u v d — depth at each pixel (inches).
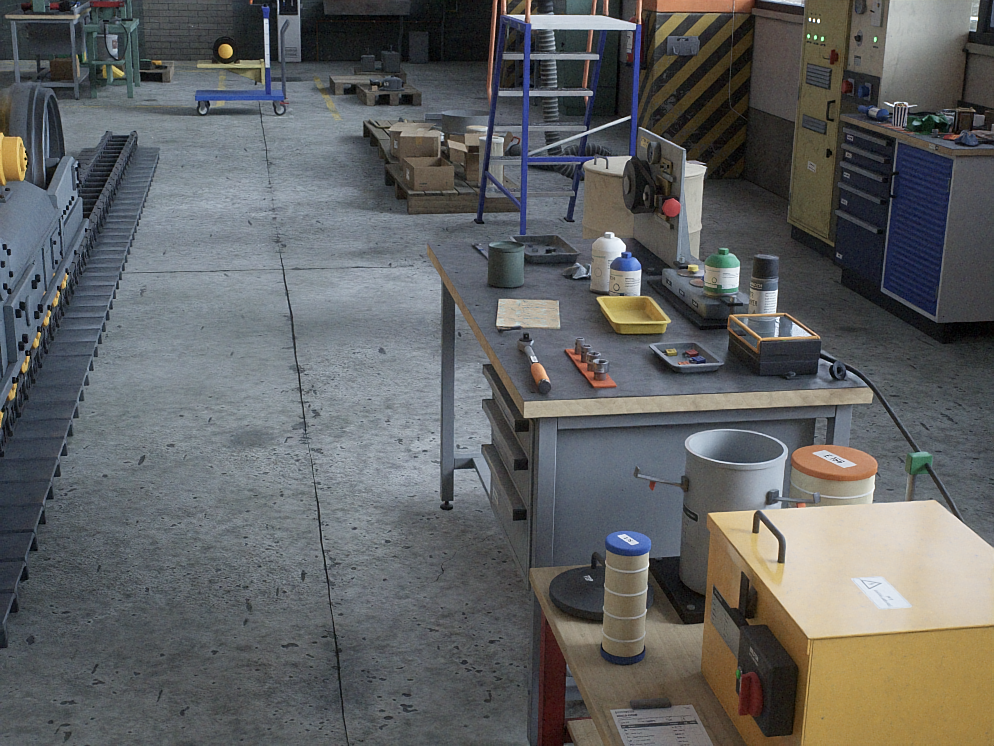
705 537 109.72
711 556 98.44
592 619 109.23
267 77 551.07
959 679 84.04
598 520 123.26
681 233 160.50
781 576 88.71
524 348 127.50
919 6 290.11
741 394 118.95
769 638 86.31
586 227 251.64
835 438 123.20
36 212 215.49
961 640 83.21
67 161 252.48
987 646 83.68
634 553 99.95
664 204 154.91
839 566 90.28
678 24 413.26
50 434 196.23
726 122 424.94
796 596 86.06
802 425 124.09
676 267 158.53
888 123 279.19
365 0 759.96
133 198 365.01
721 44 417.41
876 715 83.73
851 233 292.31
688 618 108.63
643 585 101.39
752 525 96.28
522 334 134.33
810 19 328.01
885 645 82.34
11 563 156.65
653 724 94.71
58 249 227.60
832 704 82.92
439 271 163.01
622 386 119.55
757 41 415.78
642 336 134.45
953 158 249.25
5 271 161.74
